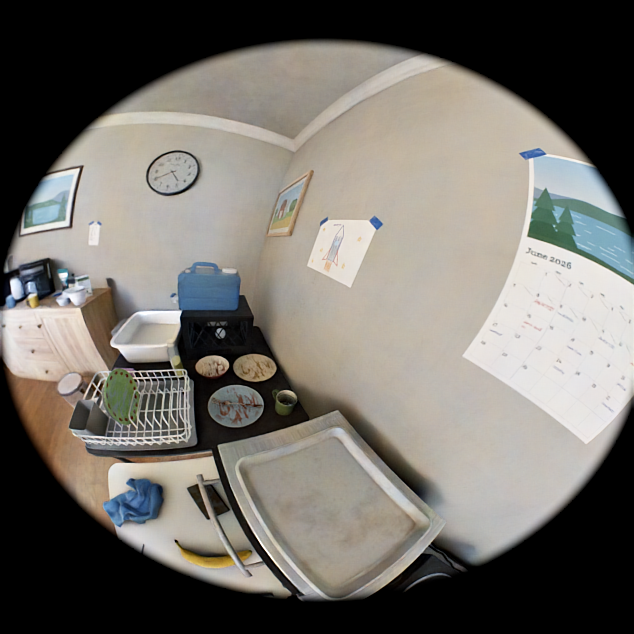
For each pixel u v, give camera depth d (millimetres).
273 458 219
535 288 119
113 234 541
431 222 241
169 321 759
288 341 783
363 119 290
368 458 237
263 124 525
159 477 162
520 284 138
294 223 731
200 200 807
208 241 1029
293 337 735
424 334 275
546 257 97
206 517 117
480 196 153
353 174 390
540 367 110
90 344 488
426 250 261
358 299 414
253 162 797
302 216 675
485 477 116
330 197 496
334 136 445
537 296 118
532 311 126
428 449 231
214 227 991
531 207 91
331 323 507
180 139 388
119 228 551
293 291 731
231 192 887
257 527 86
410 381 293
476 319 199
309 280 614
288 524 102
